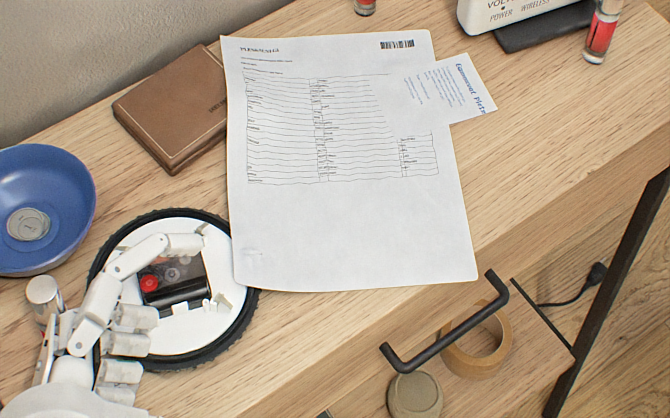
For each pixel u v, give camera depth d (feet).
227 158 2.933
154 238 2.073
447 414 4.625
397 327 2.932
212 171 2.962
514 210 2.935
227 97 3.035
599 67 3.261
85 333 1.856
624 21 3.381
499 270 3.170
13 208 2.836
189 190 2.921
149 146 2.937
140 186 2.921
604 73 3.247
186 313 2.655
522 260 3.248
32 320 2.668
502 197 2.958
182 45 3.236
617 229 6.103
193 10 3.159
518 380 4.735
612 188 3.339
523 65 3.250
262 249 2.781
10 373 2.583
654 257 6.004
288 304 2.730
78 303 2.702
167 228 2.798
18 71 2.870
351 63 3.219
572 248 6.013
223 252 2.764
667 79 3.245
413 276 2.794
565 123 3.125
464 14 3.197
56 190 2.856
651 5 7.180
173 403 2.558
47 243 2.780
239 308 2.672
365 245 2.841
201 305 2.660
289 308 2.723
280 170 2.964
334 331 2.691
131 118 2.974
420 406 4.441
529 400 5.459
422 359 2.921
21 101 2.955
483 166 3.018
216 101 3.024
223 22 3.287
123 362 2.305
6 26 2.734
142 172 2.949
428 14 3.357
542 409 5.434
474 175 2.998
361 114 3.105
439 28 3.324
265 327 2.688
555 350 4.831
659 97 3.201
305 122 3.066
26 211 2.817
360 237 2.855
